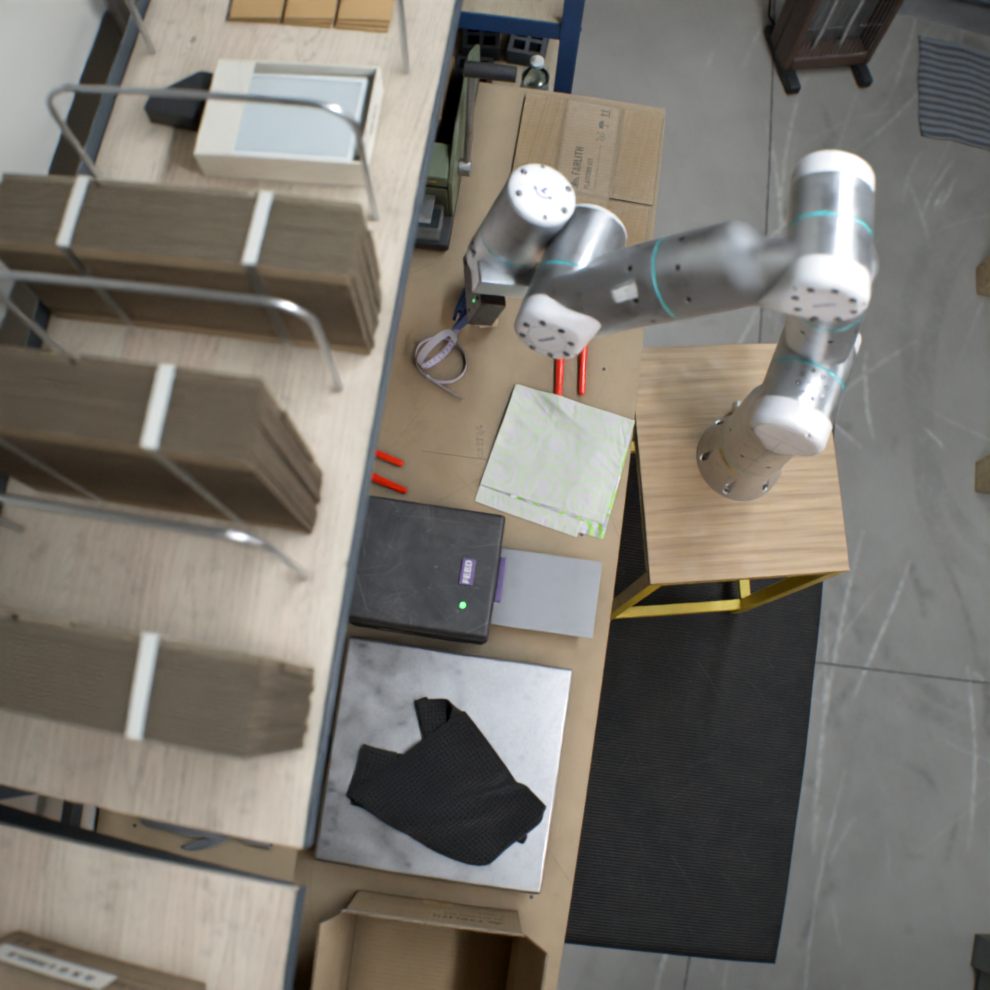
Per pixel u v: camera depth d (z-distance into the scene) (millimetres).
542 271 1320
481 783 1525
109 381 731
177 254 859
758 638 2550
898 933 2398
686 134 2845
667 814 2459
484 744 1540
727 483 1760
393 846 1518
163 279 914
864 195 1054
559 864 1581
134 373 733
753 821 2456
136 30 1134
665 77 2886
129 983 863
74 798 959
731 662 2537
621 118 1843
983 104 2888
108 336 1058
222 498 887
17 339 1139
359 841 1519
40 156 1106
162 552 1011
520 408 1728
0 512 1019
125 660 740
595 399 1737
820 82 2895
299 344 1049
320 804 1596
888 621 2564
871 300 2747
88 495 994
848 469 2646
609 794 2469
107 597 1001
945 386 2698
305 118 1072
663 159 2827
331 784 1536
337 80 1083
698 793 2470
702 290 1135
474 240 1429
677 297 1163
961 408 2686
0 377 733
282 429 814
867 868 2434
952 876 2428
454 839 1497
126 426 725
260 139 1067
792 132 2854
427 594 1502
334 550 1014
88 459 801
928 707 2519
